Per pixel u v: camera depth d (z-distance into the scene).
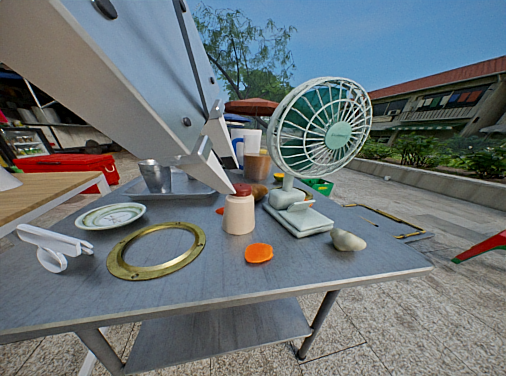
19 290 0.160
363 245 0.220
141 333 0.417
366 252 0.239
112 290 0.164
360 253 0.236
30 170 1.561
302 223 0.269
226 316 0.465
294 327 0.447
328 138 0.207
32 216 0.336
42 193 0.392
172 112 0.072
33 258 0.198
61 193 0.415
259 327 0.443
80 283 0.170
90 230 0.257
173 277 0.182
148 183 0.381
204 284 0.176
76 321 0.138
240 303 0.171
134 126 0.067
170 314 0.158
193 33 0.103
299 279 0.188
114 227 0.250
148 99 0.059
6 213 0.299
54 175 0.534
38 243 0.175
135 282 0.174
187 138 0.083
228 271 0.194
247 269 0.198
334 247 0.246
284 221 0.292
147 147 0.080
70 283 0.169
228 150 0.189
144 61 0.059
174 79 0.077
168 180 0.400
